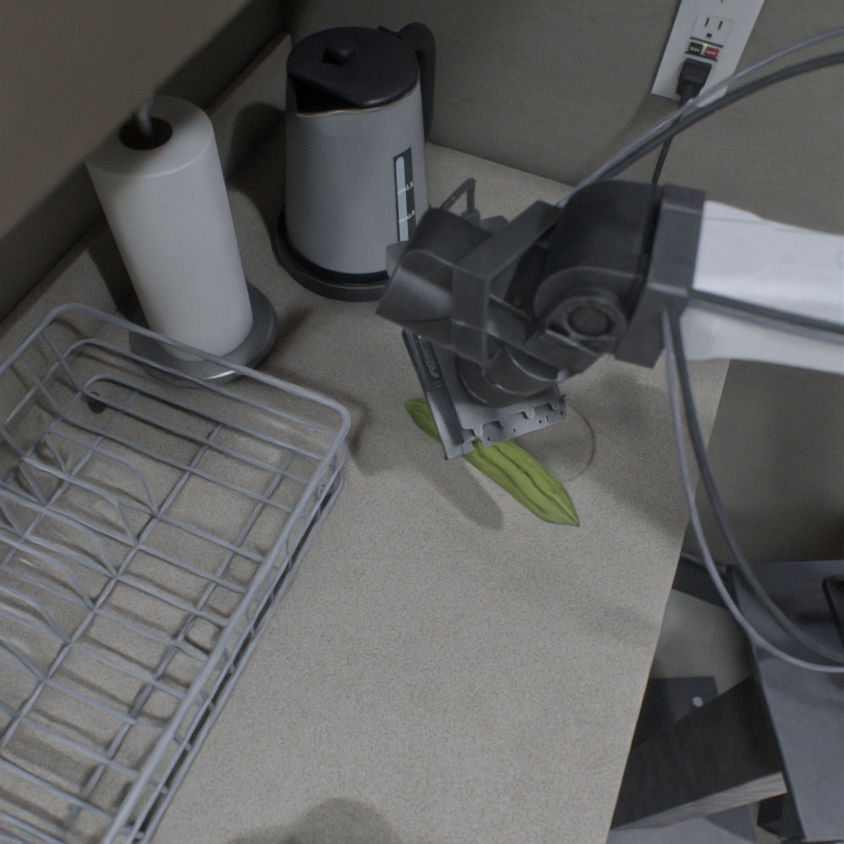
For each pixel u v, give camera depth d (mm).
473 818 561
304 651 619
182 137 587
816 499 1232
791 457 1176
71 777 562
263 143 948
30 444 707
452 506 695
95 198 727
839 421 1078
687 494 386
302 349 781
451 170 939
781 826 1289
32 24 200
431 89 810
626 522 695
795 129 783
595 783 577
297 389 616
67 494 682
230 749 577
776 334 360
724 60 752
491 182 931
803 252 349
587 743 592
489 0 802
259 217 879
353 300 814
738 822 1377
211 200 615
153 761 465
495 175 938
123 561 652
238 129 890
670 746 1067
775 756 787
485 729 594
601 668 624
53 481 688
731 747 884
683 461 377
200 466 704
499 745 588
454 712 600
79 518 645
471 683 612
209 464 705
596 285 358
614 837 1354
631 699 612
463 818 560
